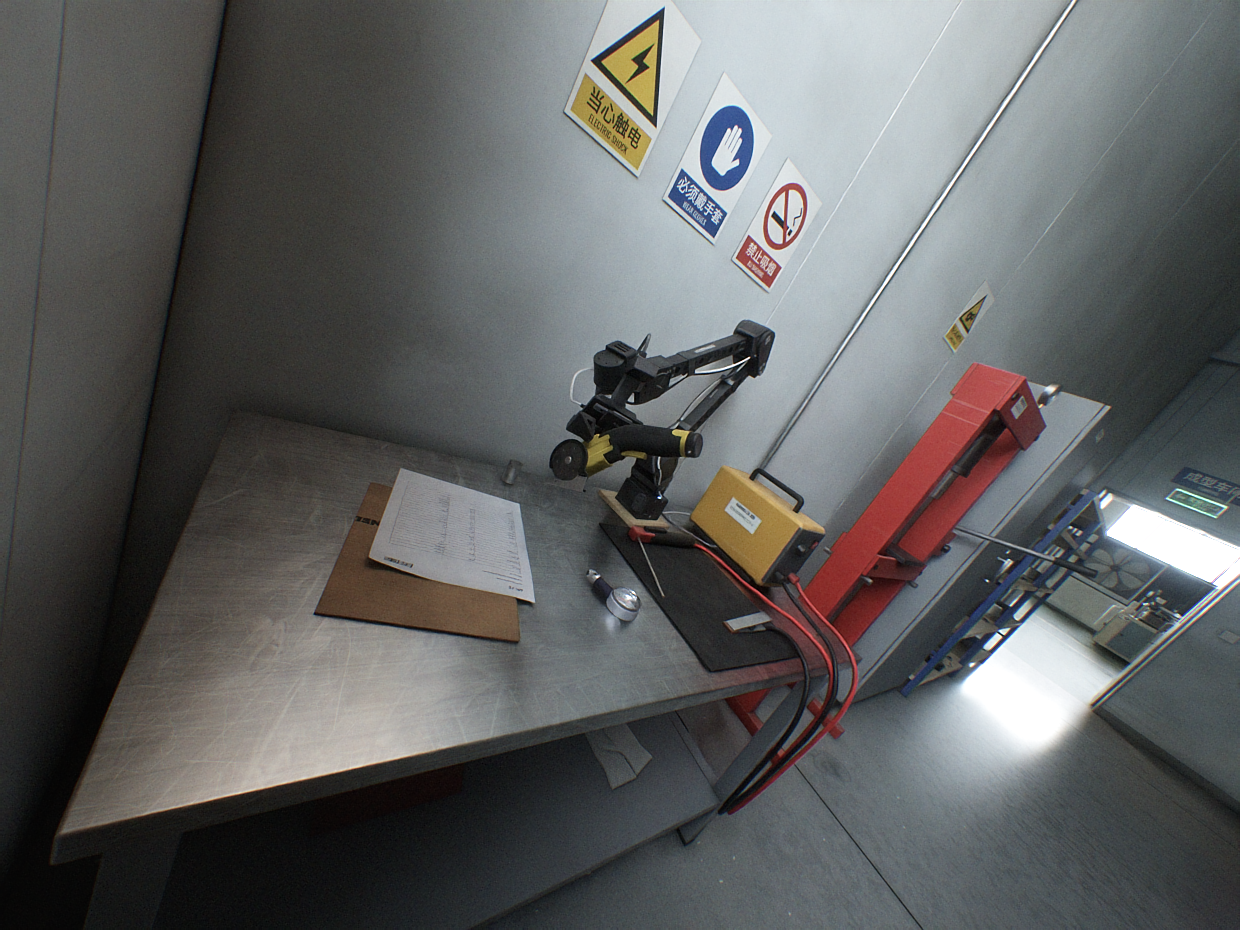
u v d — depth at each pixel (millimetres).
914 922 1369
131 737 304
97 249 369
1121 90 1467
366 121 625
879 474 2092
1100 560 12618
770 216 1038
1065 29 1201
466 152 698
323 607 459
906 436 2023
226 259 627
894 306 1465
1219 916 2284
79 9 267
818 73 919
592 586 747
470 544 674
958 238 1446
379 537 588
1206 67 1652
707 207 947
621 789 1061
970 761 2446
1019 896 1696
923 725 2552
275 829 711
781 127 939
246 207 610
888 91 1025
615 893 1042
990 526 1904
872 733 2209
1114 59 1367
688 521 1310
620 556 895
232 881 642
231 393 708
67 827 258
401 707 410
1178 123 1765
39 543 415
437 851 786
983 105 1196
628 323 1000
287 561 493
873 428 1829
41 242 290
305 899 661
